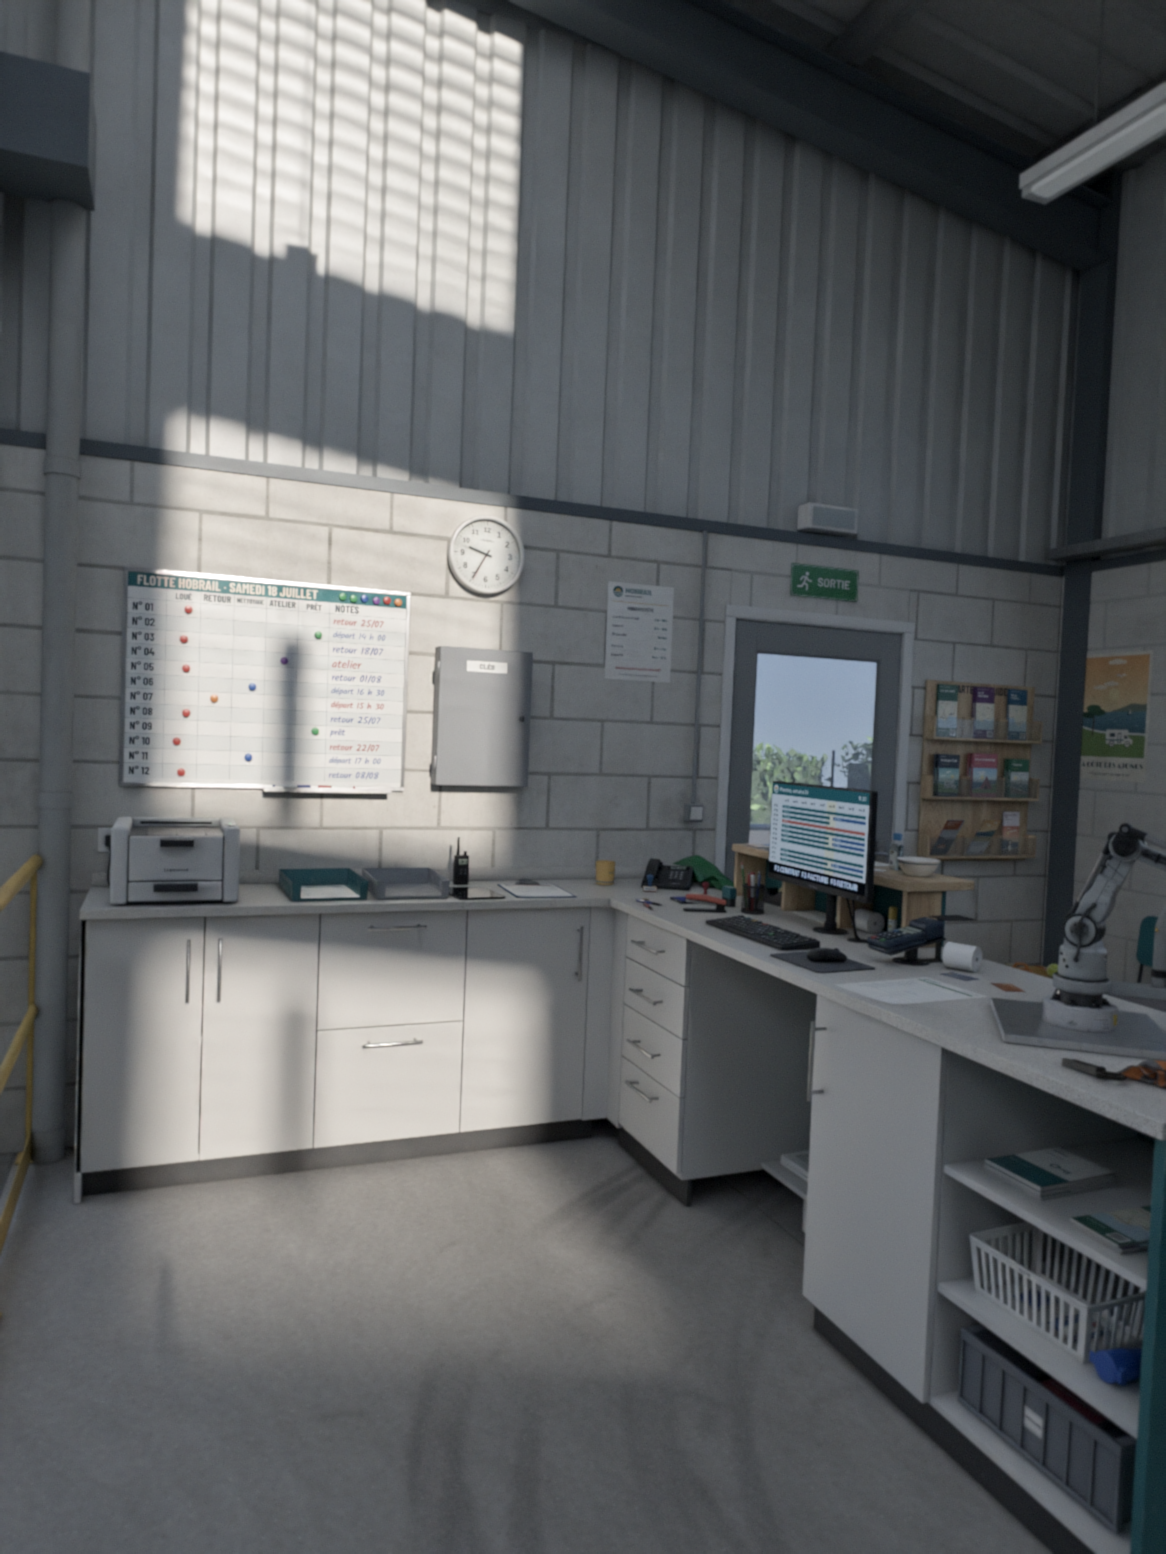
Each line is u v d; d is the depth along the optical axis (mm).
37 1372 2398
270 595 3793
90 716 3605
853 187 4705
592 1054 3865
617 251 4320
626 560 4328
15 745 3524
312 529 3852
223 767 3762
